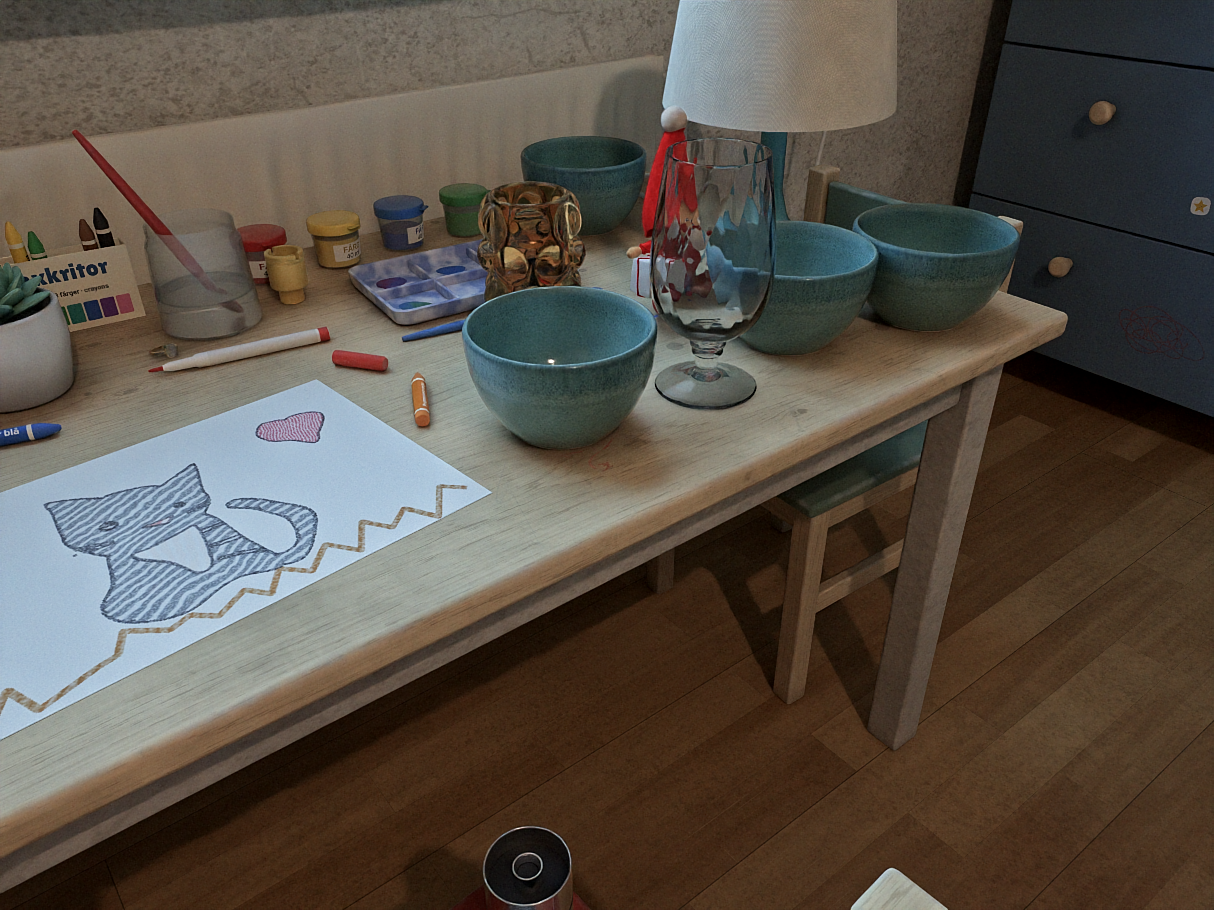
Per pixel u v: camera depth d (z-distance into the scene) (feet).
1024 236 5.419
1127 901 3.066
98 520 1.883
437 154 3.416
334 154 3.184
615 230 3.286
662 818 3.311
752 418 2.205
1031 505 4.859
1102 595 4.282
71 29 2.778
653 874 3.134
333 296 2.812
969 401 2.772
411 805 3.362
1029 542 4.604
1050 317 2.660
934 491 2.981
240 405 2.267
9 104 2.762
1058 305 5.397
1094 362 5.345
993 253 2.397
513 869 1.649
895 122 5.234
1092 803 3.368
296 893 3.091
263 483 1.988
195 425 2.188
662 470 2.024
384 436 2.144
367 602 1.675
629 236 3.235
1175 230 4.802
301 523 1.870
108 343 2.549
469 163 3.498
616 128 3.865
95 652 1.577
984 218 2.646
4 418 2.219
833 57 2.437
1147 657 3.961
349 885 3.111
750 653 3.978
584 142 3.374
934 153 5.571
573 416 1.963
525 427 2.010
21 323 2.145
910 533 3.118
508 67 3.663
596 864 3.165
